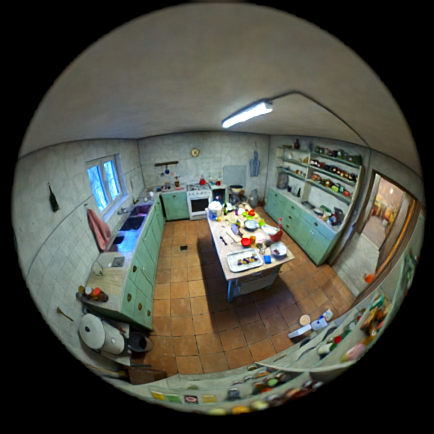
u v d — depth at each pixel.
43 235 0.286
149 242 1.883
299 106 0.661
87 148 0.930
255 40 0.128
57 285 0.276
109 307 0.598
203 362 0.706
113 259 1.095
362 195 1.125
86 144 0.889
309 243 2.040
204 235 2.891
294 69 0.240
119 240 1.381
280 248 1.323
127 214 2.008
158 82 0.390
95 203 1.184
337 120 0.613
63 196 0.608
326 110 0.532
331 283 1.437
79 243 0.786
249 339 0.989
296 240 2.422
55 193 0.486
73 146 0.657
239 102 0.826
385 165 0.577
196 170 3.404
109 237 1.390
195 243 2.654
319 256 1.767
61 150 0.479
